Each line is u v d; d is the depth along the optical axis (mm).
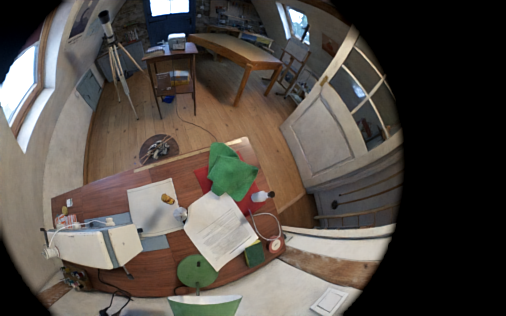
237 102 1481
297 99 1592
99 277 269
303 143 1106
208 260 337
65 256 109
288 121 1266
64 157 810
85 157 1215
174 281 314
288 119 1255
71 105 919
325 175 816
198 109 1535
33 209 227
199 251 366
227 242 377
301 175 1215
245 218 408
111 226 201
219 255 358
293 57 1087
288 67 1365
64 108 784
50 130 556
